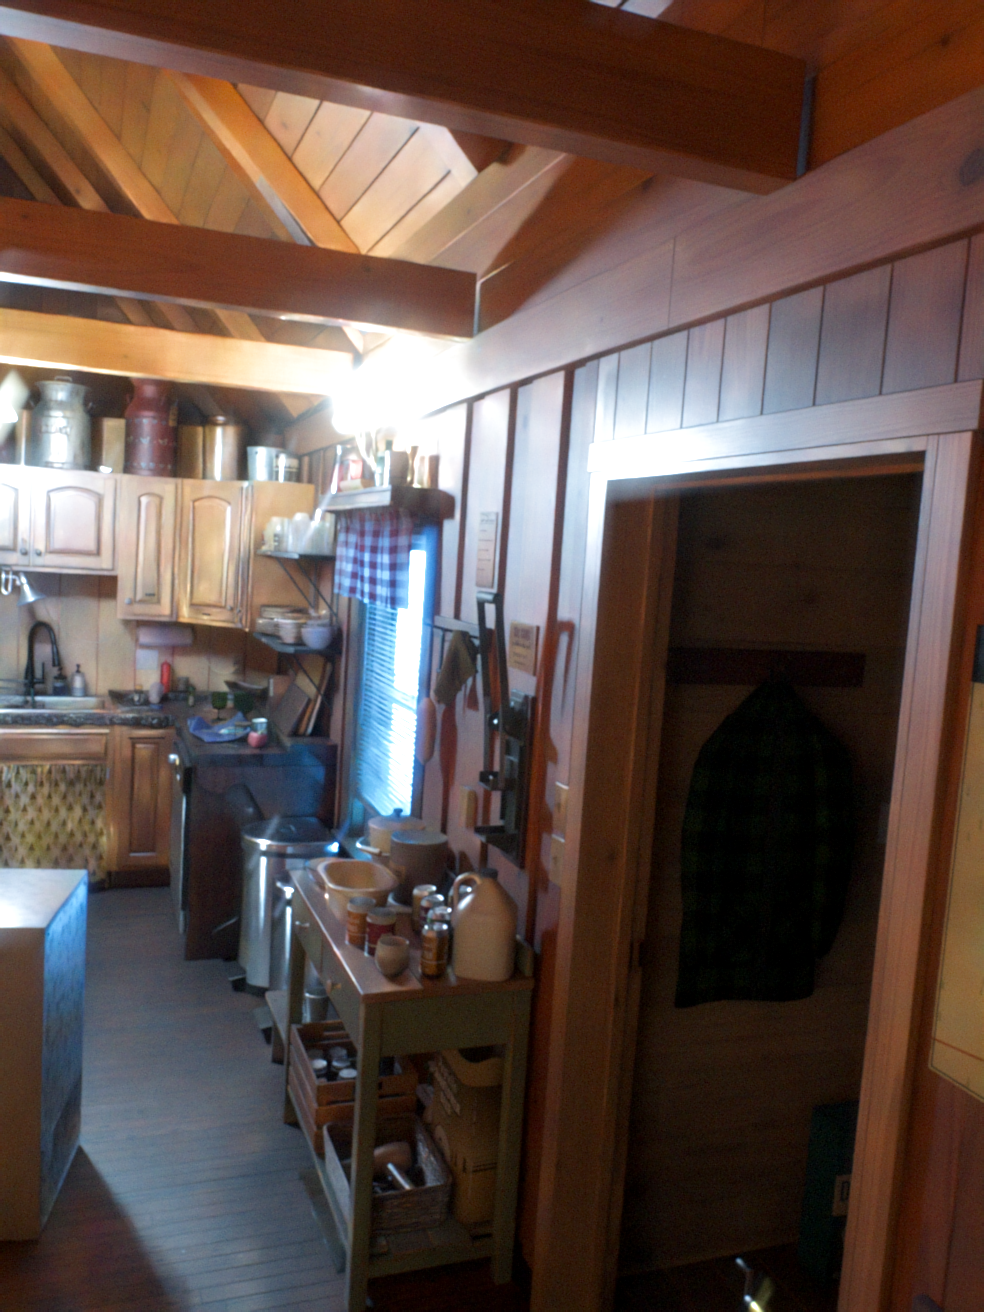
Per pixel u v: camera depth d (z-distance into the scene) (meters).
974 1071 1.362
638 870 2.482
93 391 8.084
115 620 5.954
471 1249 2.708
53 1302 2.566
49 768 5.334
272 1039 3.821
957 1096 1.392
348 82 1.458
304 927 3.157
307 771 4.746
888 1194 1.478
